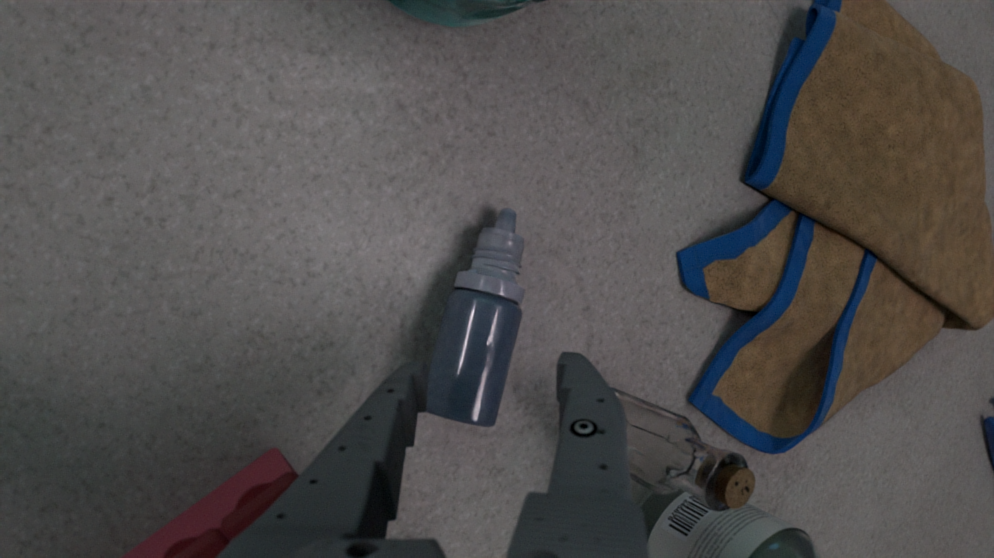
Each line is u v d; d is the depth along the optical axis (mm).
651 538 233
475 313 185
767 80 253
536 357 219
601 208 223
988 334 376
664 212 236
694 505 231
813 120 256
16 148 143
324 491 120
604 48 215
